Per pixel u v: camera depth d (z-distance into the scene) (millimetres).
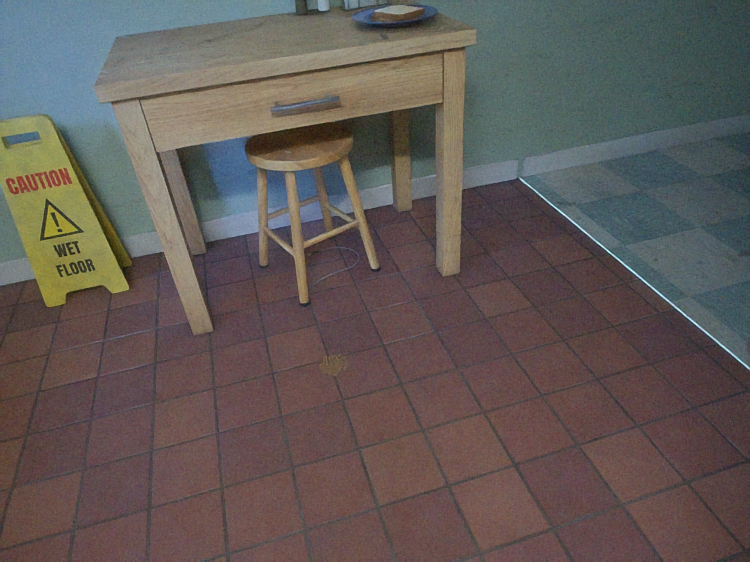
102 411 1417
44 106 1664
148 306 1769
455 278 1773
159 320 1706
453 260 1755
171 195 1406
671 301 1604
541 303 1639
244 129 1334
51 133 1569
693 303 1589
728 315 1537
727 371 1374
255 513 1154
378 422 1325
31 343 1660
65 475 1264
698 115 2401
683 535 1049
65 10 1542
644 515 1087
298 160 1479
